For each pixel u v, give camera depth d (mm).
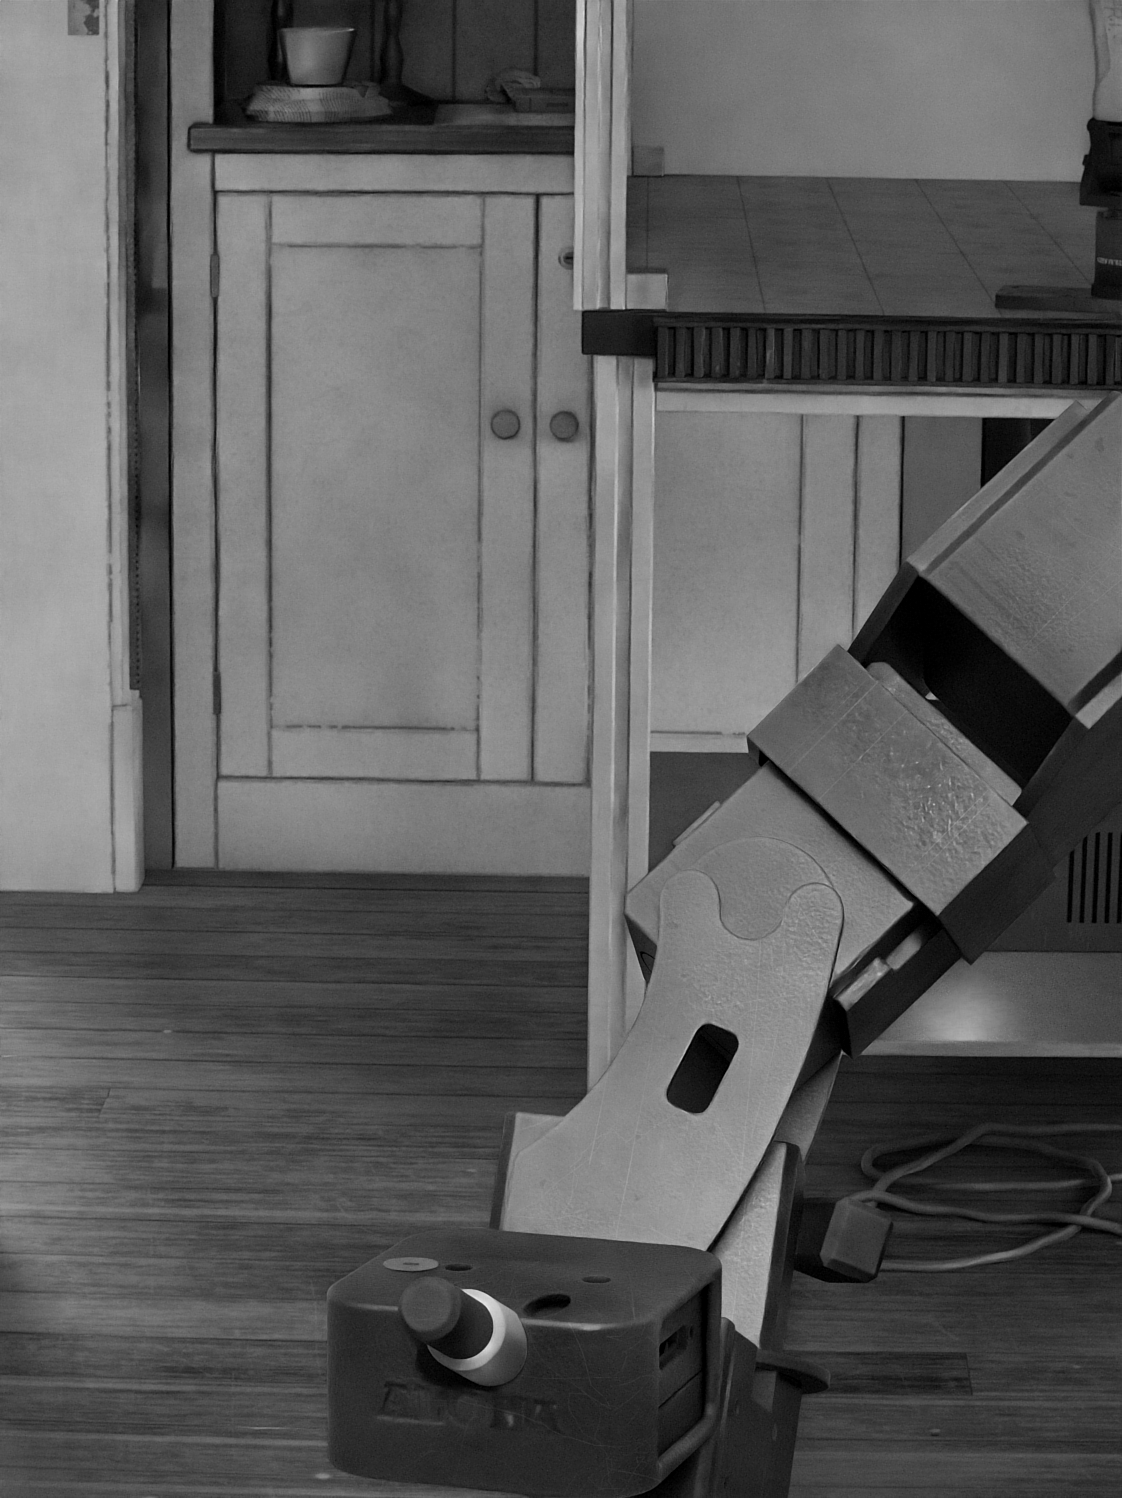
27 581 4511
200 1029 4097
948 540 683
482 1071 3976
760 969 681
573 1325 580
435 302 4546
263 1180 3663
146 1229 3536
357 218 4521
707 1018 680
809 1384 690
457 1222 3562
